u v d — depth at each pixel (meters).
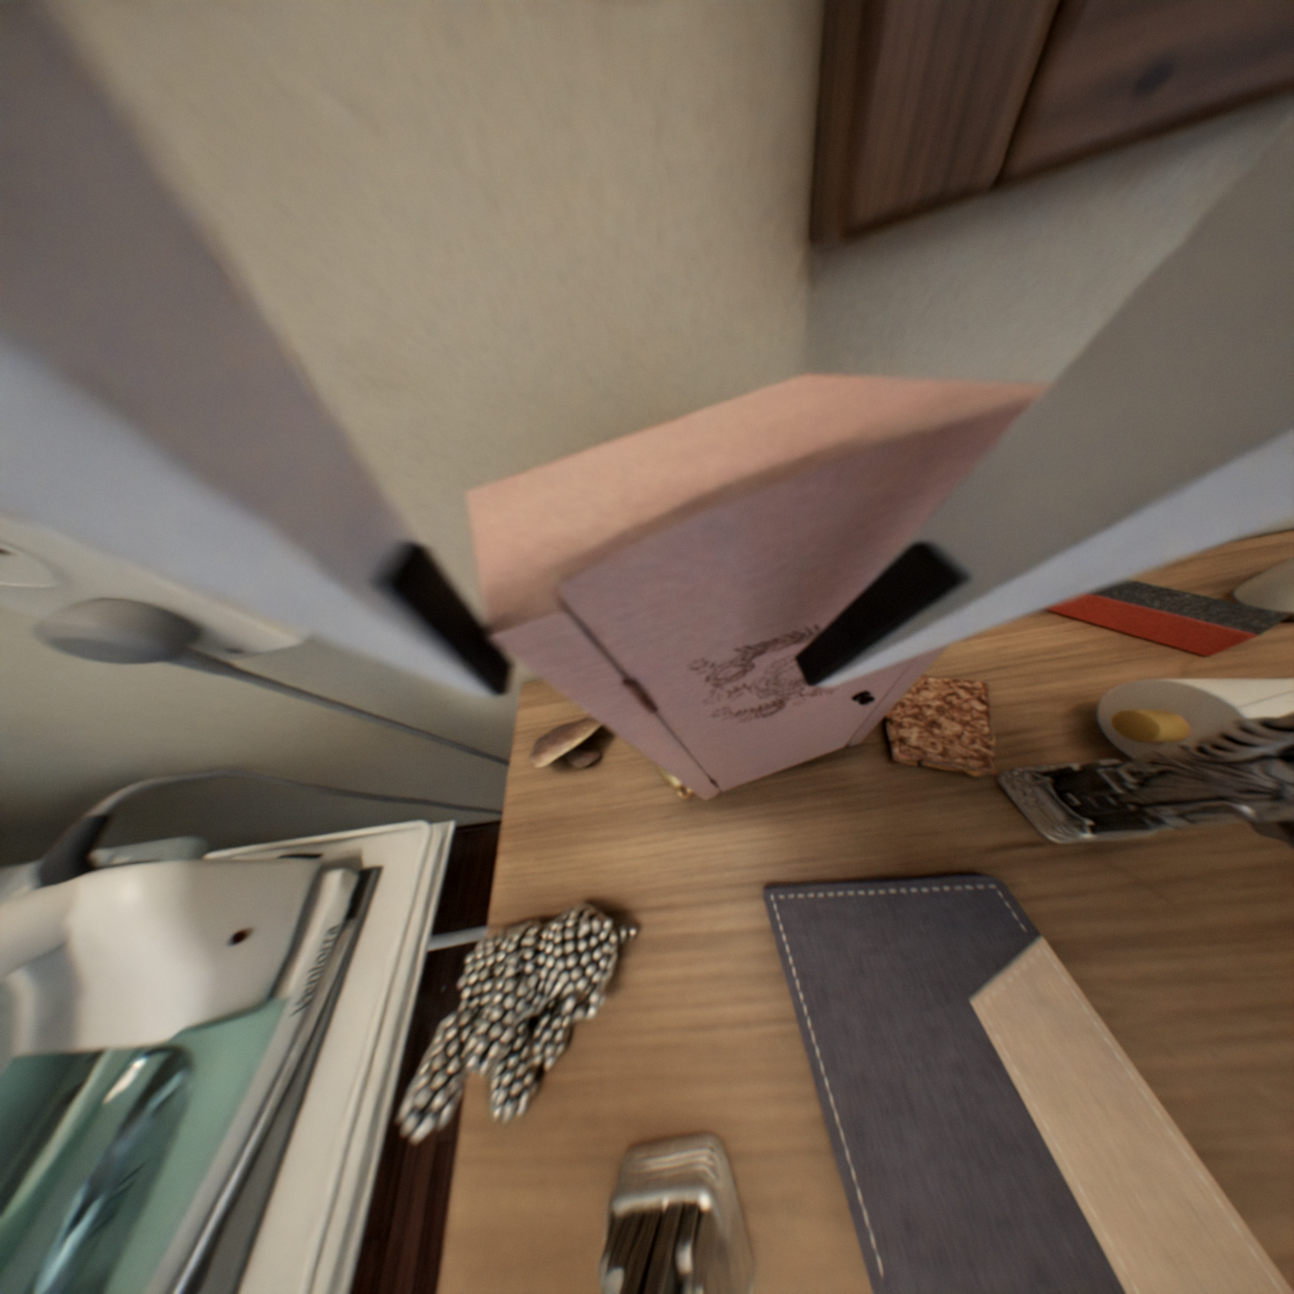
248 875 0.200
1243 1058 0.111
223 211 0.086
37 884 0.167
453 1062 0.119
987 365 0.133
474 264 0.098
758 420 0.078
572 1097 0.138
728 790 0.204
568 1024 0.145
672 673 0.066
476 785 0.627
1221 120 0.090
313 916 0.220
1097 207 0.101
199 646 0.186
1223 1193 0.092
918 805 0.178
